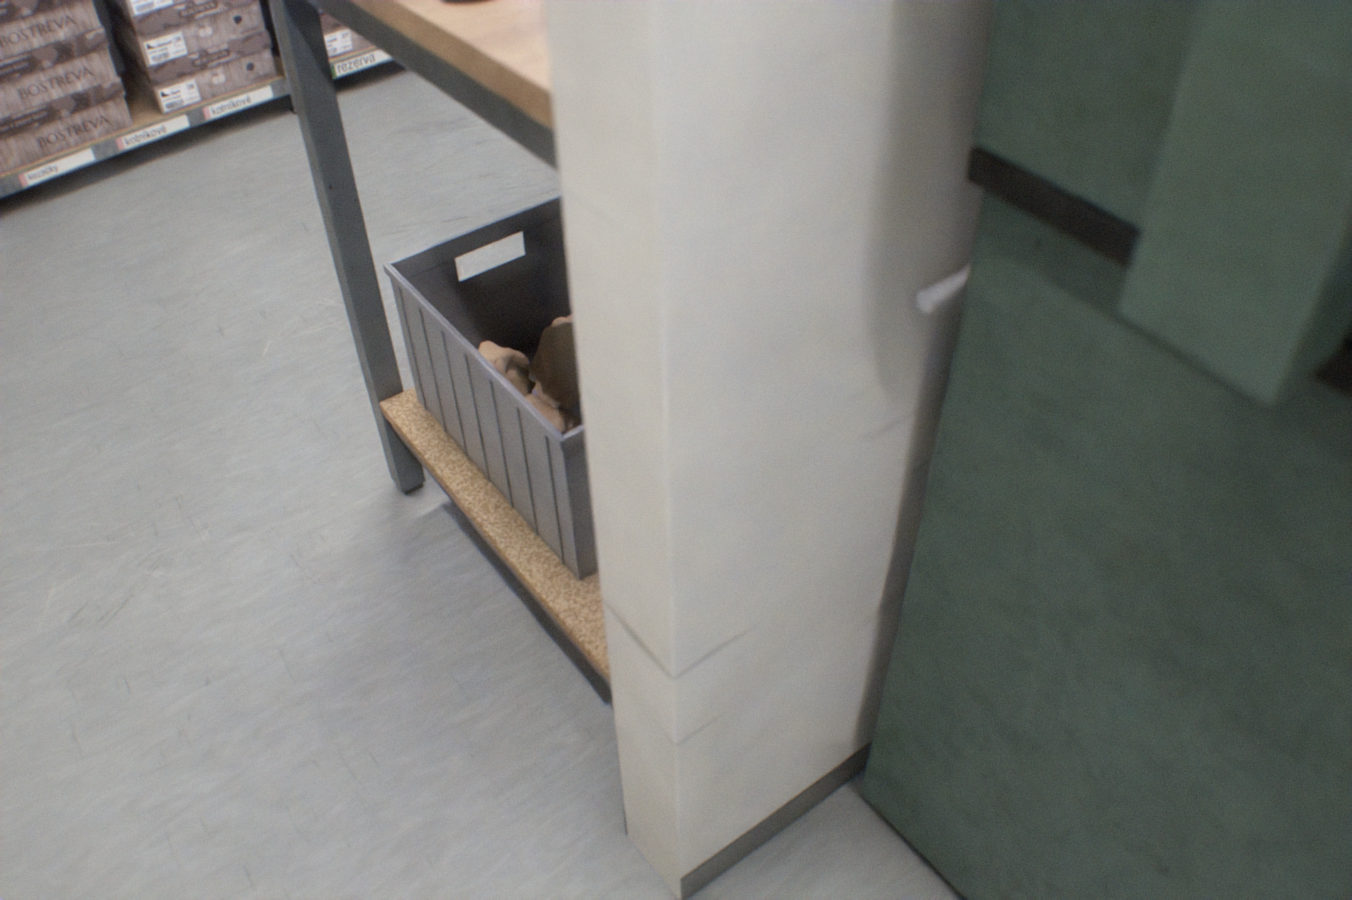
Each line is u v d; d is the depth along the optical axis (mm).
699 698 883
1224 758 692
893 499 897
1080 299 638
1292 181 379
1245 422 573
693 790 981
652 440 679
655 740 945
